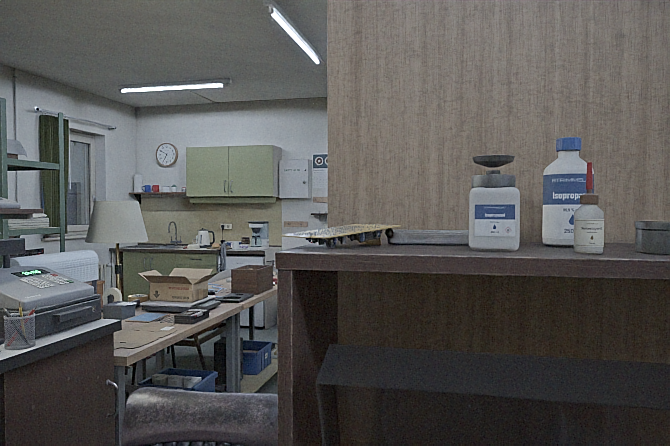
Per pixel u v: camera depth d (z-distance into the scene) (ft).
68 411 5.743
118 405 6.367
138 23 12.360
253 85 18.552
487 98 2.597
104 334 6.197
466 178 2.631
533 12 2.538
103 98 20.421
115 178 21.182
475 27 2.599
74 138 19.401
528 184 2.566
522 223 2.578
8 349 5.105
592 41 2.484
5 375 4.929
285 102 20.979
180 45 14.021
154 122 22.294
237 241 20.012
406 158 2.694
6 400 4.942
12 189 16.235
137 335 7.712
